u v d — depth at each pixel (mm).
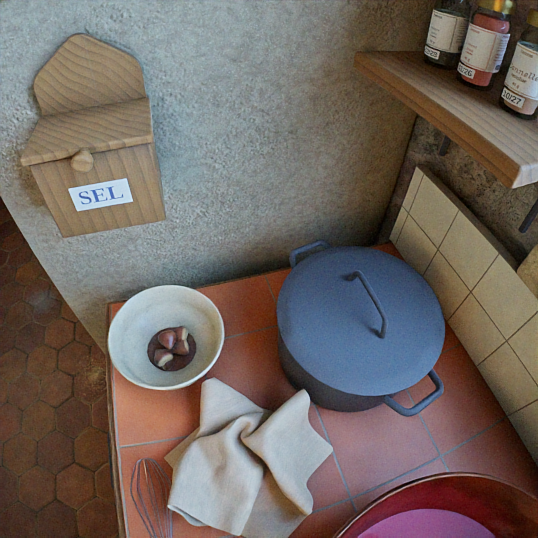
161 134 485
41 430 1079
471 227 472
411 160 637
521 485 315
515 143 242
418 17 457
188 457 359
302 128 540
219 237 652
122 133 354
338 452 400
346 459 391
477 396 434
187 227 614
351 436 416
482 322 460
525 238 394
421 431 408
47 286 1640
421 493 284
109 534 812
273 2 402
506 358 408
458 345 509
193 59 427
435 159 607
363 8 431
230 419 413
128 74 401
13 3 321
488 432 386
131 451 404
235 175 567
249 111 498
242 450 371
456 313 521
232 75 455
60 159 344
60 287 637
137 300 541
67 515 844
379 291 461
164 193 555
